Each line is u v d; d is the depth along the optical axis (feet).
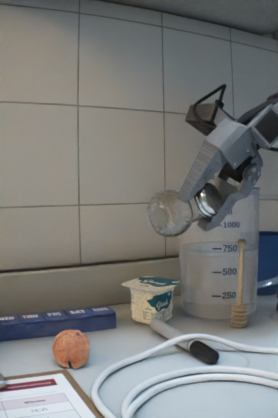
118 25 2.260
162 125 2.406
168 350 1.535
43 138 2.099
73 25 2.143
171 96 2.428
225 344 1.497
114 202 2.287
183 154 2.476
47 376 1.266
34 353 1.495
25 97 2.047
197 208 1.518
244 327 1.767
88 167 2.213
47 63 2.090
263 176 2.768
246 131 1.463
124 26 2.277
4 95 1.999
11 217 2.039
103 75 2.232
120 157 2.294
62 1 2.107
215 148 1.465
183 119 2.469
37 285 1.991
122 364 1.368
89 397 1.162
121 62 2.277
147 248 2.387
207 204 1.501
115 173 2.284
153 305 1.795
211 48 2.550
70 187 2.173
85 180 2.208
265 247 2.246
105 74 2.237
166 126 2.418
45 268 2.145
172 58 2.424
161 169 2.412
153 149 2.385
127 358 1.402
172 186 2.448
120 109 2.285
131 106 2.314
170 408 1.094
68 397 1.129
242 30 2.689
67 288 2.060
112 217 2.285
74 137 2.173
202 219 1.624
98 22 2.206
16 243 2.054
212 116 1.652
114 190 2.285
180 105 2.457
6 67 1.995
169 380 1.276
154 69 2.372
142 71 2.338
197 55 2.503
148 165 2.373
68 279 2.061
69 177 2.168
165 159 2.422
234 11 2.366
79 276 2.087
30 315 1.724
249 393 1.158
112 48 2.250
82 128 2.191
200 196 1.507
